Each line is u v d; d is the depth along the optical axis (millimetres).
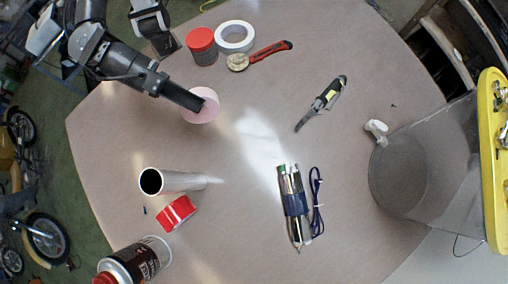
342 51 555
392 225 473
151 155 498
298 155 502
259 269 456
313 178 494
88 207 1201
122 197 478
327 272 454
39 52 555
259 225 474
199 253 460
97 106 520
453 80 652
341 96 530
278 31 562
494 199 109
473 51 447
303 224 425
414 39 706
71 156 1262
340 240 468
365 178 494
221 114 517
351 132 514
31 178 926
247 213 479
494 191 110
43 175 1223
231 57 524
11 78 1161
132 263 298
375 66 550
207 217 476
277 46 536
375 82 540
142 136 505
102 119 513
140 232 464
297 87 531
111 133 506
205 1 1500
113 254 291
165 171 265
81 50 186
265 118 516
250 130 511
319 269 456
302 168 497
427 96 541
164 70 537
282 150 504
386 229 472
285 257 462
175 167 494
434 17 511
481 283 153
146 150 500
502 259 136
